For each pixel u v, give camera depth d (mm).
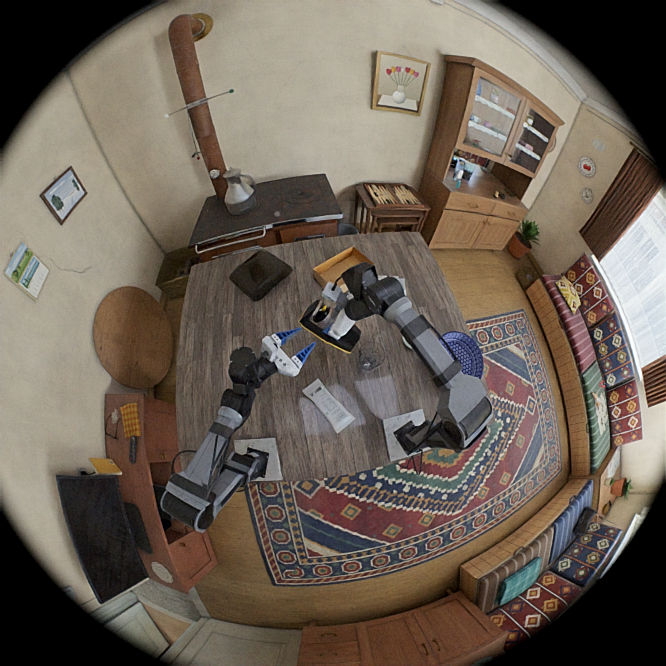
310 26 327
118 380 982
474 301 1751
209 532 977
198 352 814
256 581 789
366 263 430
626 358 564
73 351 665
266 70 617
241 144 1117
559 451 1028
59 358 542
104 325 947
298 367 553
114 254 1068
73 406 580
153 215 1385
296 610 639
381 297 371
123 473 683
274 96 822
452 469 1174
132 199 1139
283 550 955
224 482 397
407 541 954
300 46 477
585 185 693
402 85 752
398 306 360
